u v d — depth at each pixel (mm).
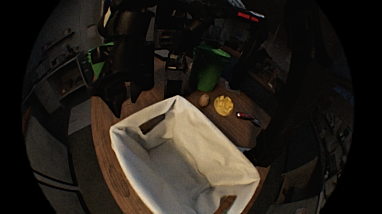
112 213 357
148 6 92
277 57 2702
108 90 96
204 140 175
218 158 159
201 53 337
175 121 199
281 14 660
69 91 891
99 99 308
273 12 820
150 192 83
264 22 210
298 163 667
